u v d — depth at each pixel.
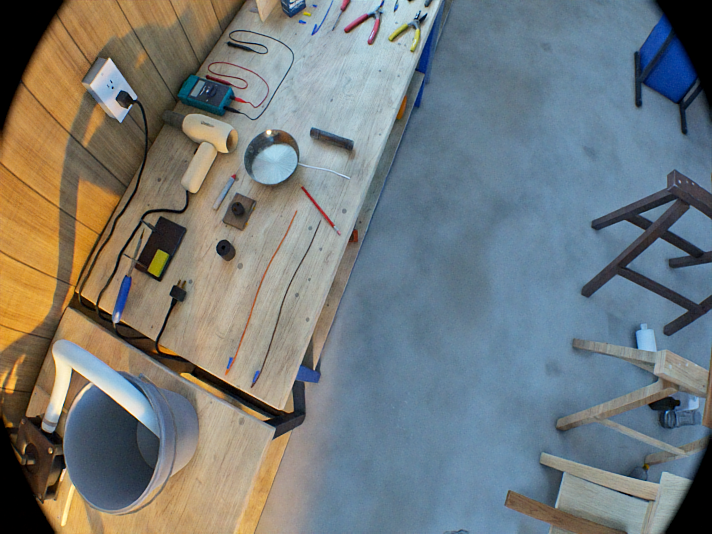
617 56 2.186
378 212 1.853
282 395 0.745
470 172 1.915
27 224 0.635
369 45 1.015
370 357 1.646
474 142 1.969
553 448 1.518
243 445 0.717
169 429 0.577
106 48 0.686
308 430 1.559
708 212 1.083
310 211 0.864
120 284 0.817
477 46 2.181
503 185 1.891
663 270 1.747
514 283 1.738
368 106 0.951
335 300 1.471
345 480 1.500
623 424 1.535
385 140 0.934
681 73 1.867
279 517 1.457
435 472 1.504
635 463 1.481
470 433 1.547
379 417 1.572
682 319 1.532
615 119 2.026
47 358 0.766
